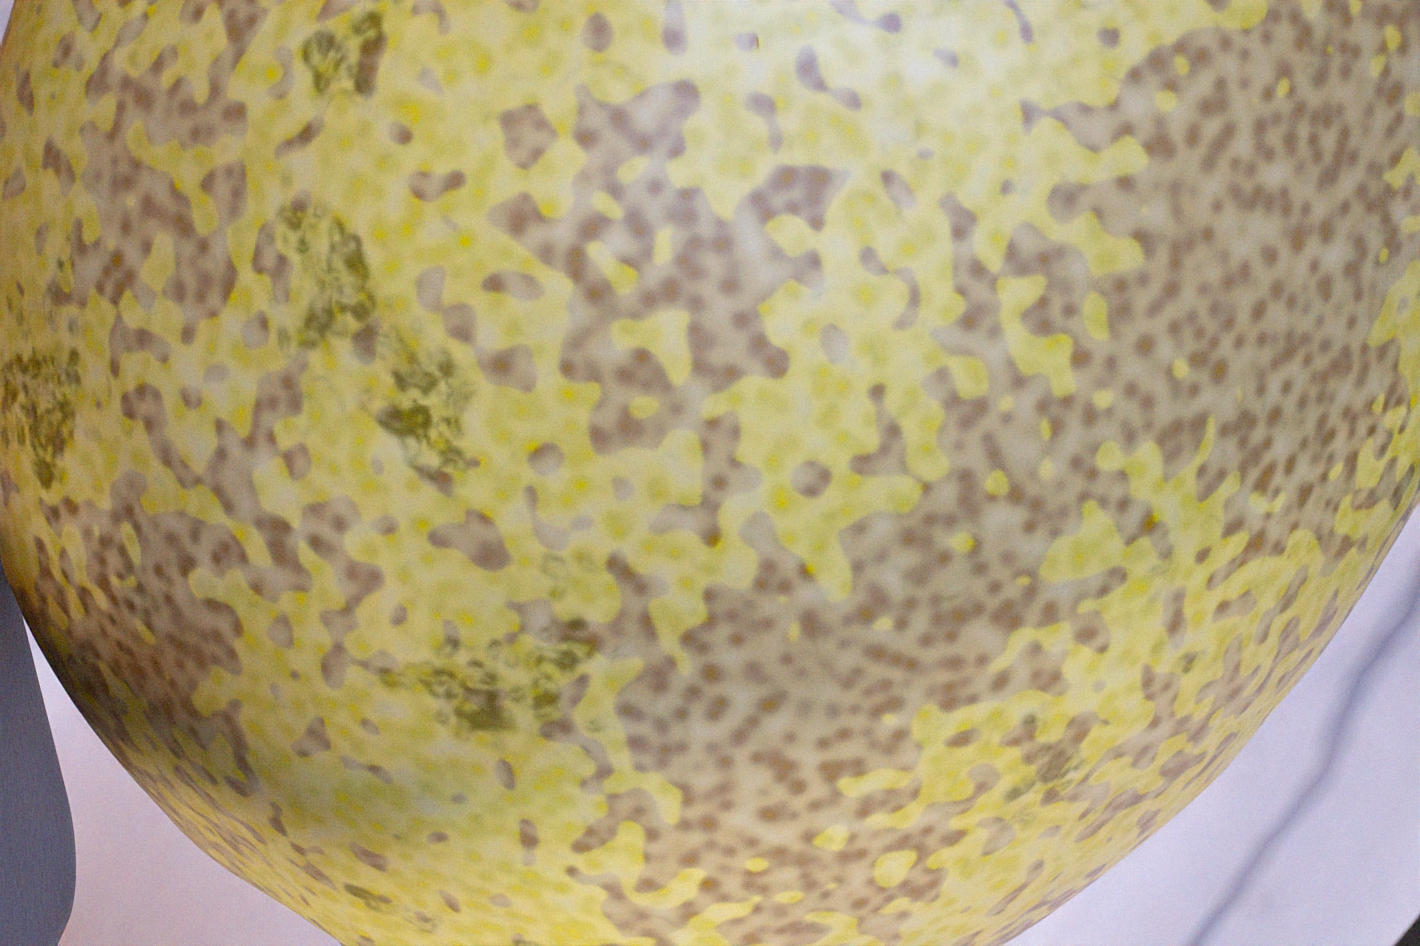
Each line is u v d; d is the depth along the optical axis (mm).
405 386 118
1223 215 121
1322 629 139
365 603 122
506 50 116
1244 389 124
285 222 120
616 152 116
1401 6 125
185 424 124
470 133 116
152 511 127
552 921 129
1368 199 126
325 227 119
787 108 116
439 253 117
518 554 119
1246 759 411
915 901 131
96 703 139
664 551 118
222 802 134
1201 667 131
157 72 125
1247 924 404
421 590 121
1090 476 120
